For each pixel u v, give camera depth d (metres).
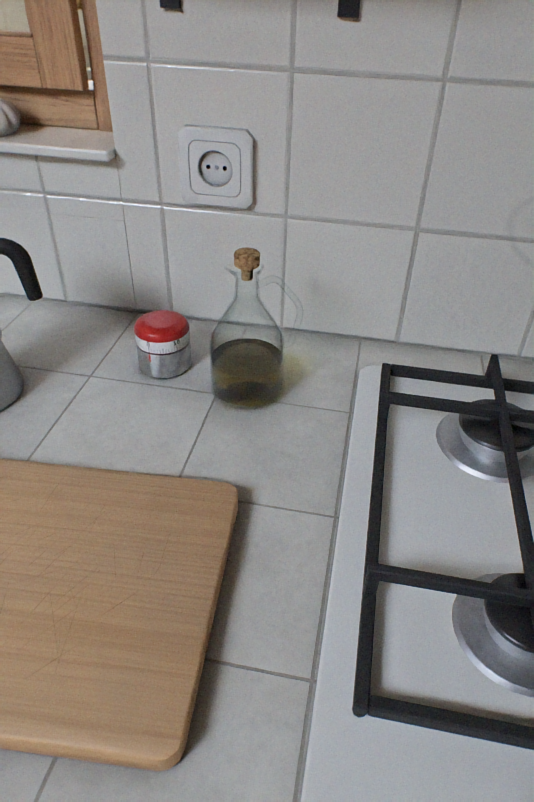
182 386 0.673
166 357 0.663
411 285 0.706
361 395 0.657
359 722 0.383
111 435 0.604
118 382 0.675
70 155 0.667
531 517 0.524
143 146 0.666
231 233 0.709
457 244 0.666
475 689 0.402
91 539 0.476
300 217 0.681
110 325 0.772
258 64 0.594
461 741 0.376
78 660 0.397
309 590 0.468
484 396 0.661
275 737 0.381
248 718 0.390
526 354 0.732
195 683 0.389
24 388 0.662
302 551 0.497
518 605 0.421
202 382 0.680
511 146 0.596
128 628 0.416
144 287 0.778
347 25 0.560
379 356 0.731
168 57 0.606
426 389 0.669
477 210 0.639
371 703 0.378
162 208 0.707
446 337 0.739
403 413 0.634
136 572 0.453
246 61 0.594
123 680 0.387
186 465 0.573
